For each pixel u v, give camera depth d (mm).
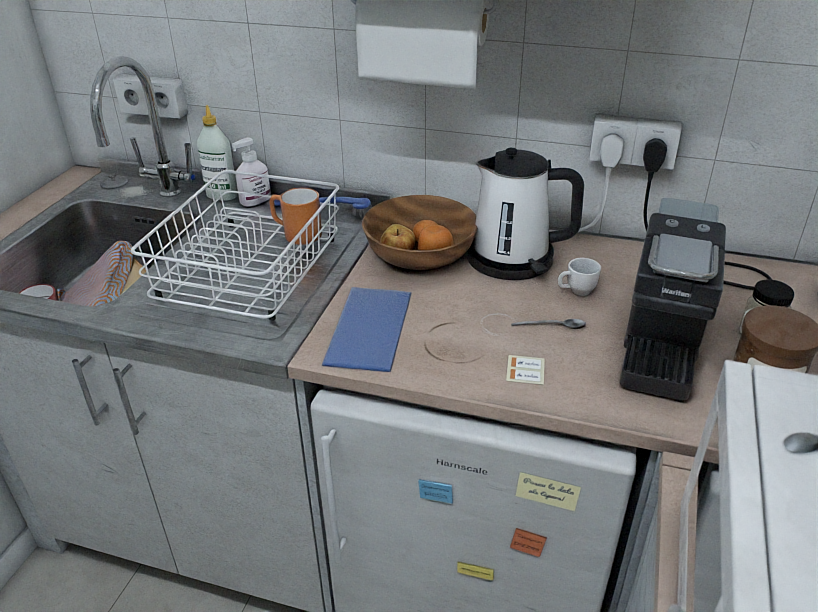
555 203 1616
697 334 1222
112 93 1797
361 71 1355
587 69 1436
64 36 1745
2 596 1912
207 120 1671
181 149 1831
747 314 1172
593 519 1220
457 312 1391
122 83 1726
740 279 1471
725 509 701
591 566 1289
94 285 1678
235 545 1688
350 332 1339
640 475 1262
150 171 1786
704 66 1370
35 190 1841
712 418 866
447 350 1299
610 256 1548
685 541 898
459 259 1545
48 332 1449
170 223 1764
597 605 1347
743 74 1357
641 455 1304
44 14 1727
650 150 1423
